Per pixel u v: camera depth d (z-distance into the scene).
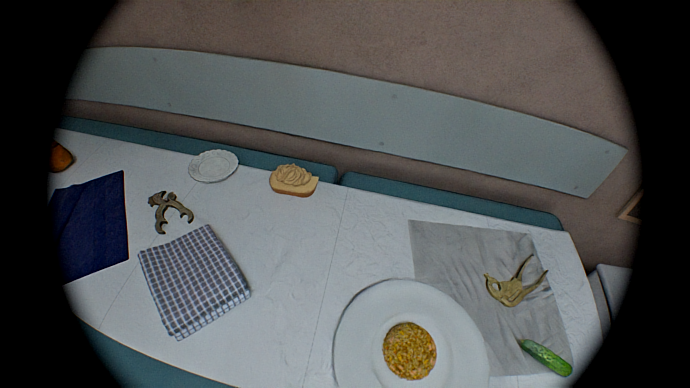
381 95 0.619
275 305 0.478
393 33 0.528
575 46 0.462
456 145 0.680
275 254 0.550
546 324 0.500
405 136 0.688
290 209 0.637
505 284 0.549
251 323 0.450
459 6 0.468
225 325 0.441
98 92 0.740
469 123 0.629
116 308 0.424
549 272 0.594
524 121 0.596
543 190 0.743
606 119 0.550
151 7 0.546
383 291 0.505
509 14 0.457
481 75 0.554
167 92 0.707
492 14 0.465
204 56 0.615
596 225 0.801
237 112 0.722
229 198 0.638
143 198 0.603
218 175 0.663
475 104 0.592
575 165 0.648
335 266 0.548
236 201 0.634
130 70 0.669
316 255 0.560
